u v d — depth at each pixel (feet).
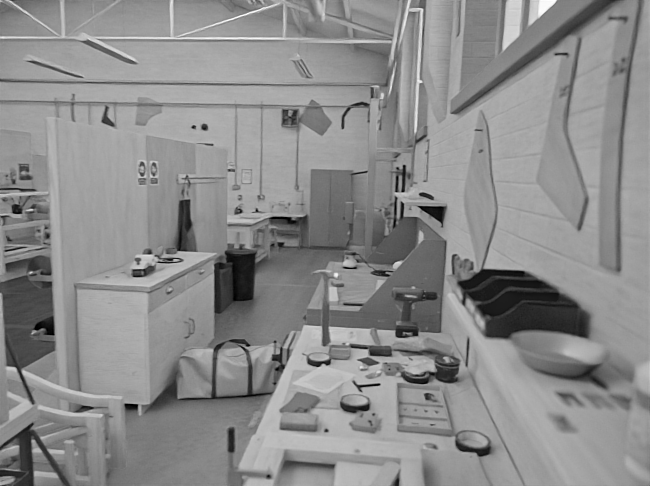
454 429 4.790
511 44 4.519
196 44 34.712
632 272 2.498
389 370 6.047
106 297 10.380
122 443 8.392
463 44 7.760
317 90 34.315
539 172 3.864
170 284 11.479
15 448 7.911
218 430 10.146
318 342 7.141
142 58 35.218
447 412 4.983
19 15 35.681
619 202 2.658
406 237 13.444
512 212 4.652
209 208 18.896
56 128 9.624
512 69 4.649
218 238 20.182
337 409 5.121
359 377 5.952
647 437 1.570
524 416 2.020
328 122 34.503
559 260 3.459
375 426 4.712
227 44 34.501
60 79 35.812
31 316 17.404
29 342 14.851
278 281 24.157
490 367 2.595
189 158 16.616
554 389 2.275
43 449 7.300
